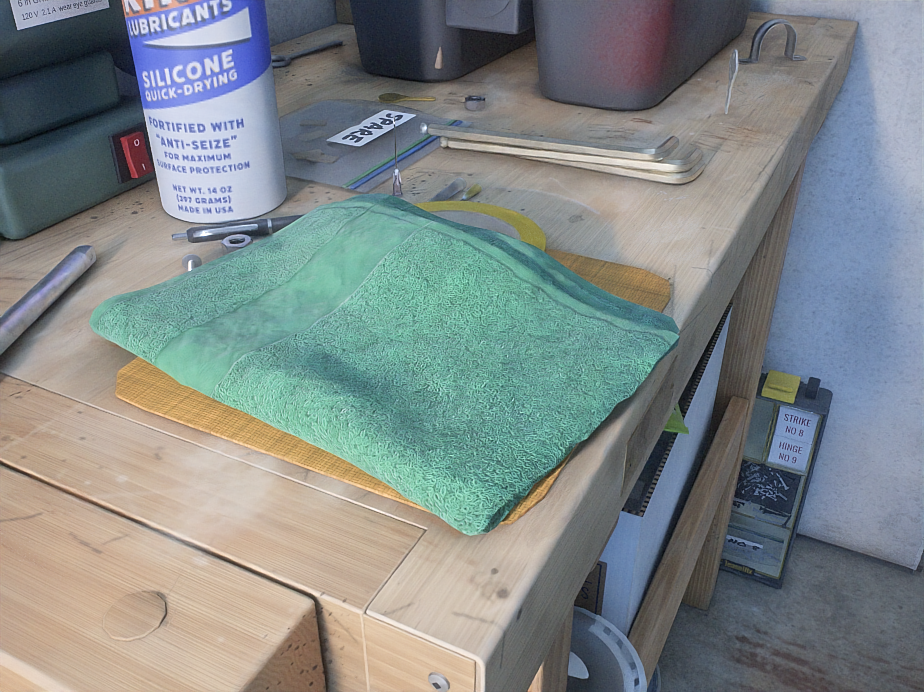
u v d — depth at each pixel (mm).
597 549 402
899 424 1296
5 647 286
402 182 626
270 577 314
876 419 1309
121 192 606
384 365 392
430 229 462
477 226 533
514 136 644
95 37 570
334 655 319
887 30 1063
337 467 358
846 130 1138
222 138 536
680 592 941
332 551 322
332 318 427
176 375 401
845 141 1145
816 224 1213
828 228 1208
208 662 281
